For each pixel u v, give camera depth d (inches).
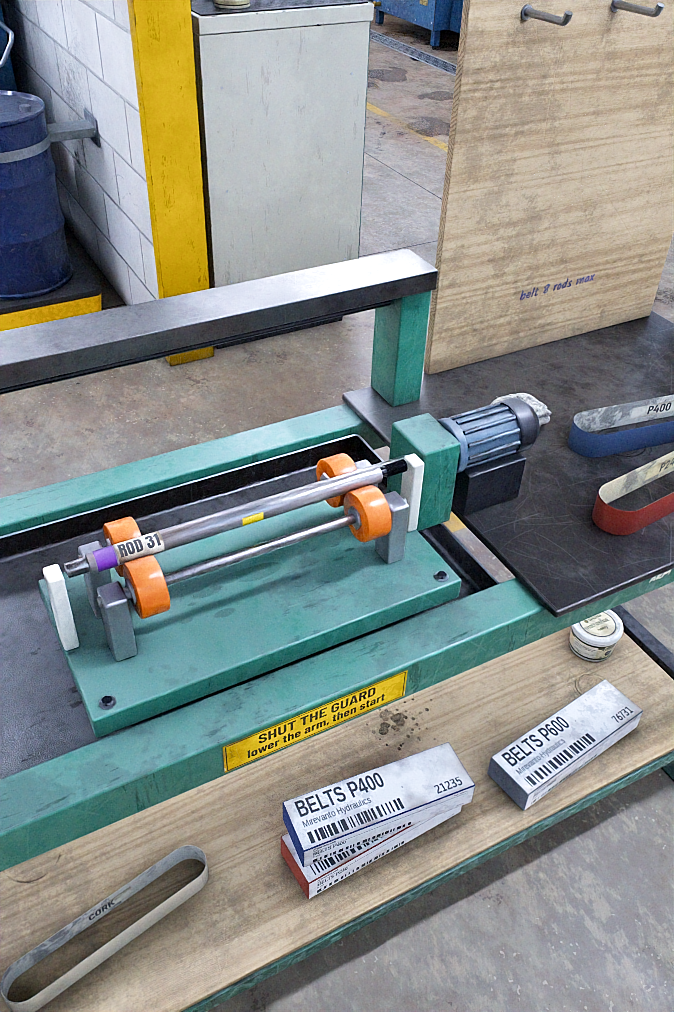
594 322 60.23
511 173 49.43
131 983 49.87
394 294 47.13
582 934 60.50
